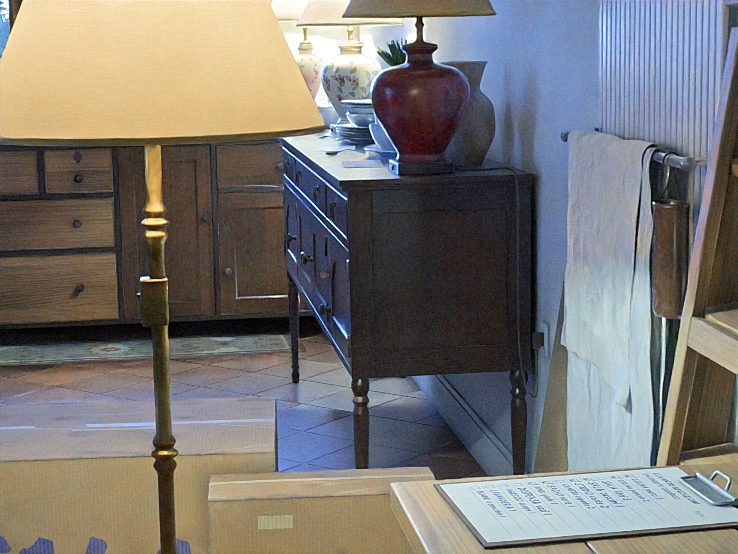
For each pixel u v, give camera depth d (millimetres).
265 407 3374
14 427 3243
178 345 6584
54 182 6468
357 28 7102
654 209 2452
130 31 1963
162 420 2227
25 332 6979
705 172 2455
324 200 4378
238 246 6629
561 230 3690
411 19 5682
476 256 3910
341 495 2861
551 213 3777
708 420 2296
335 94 5521
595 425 2893
